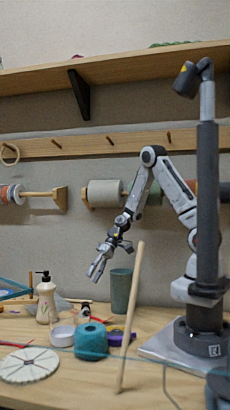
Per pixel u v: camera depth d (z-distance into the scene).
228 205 1.042
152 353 0.736
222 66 0.982
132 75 1.058
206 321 0.741
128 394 0.605
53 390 0.617
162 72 1.032
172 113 1.084
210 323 0.741
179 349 0.754
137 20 1.108
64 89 1.193
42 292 0.947
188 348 0.731
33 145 1.213
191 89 0.679
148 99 1.106
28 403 0.585
